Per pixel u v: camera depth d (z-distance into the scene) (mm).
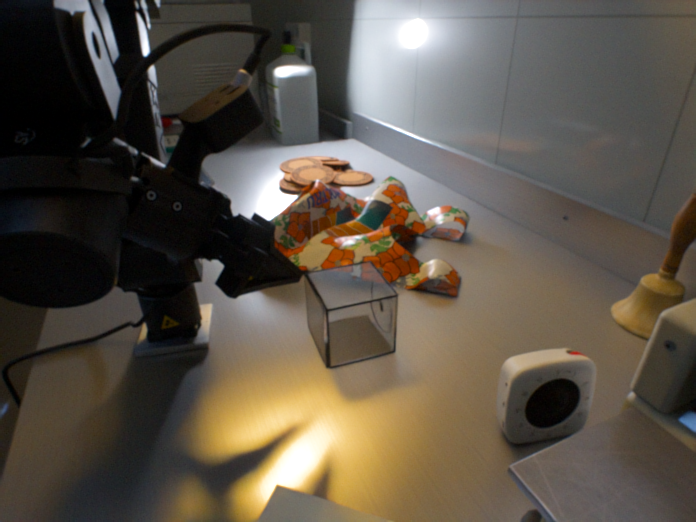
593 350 475
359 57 1236
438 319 529
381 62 1130
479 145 855
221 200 306
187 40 250
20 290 218
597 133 620
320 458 364
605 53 583
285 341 497
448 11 852
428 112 988
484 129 832
